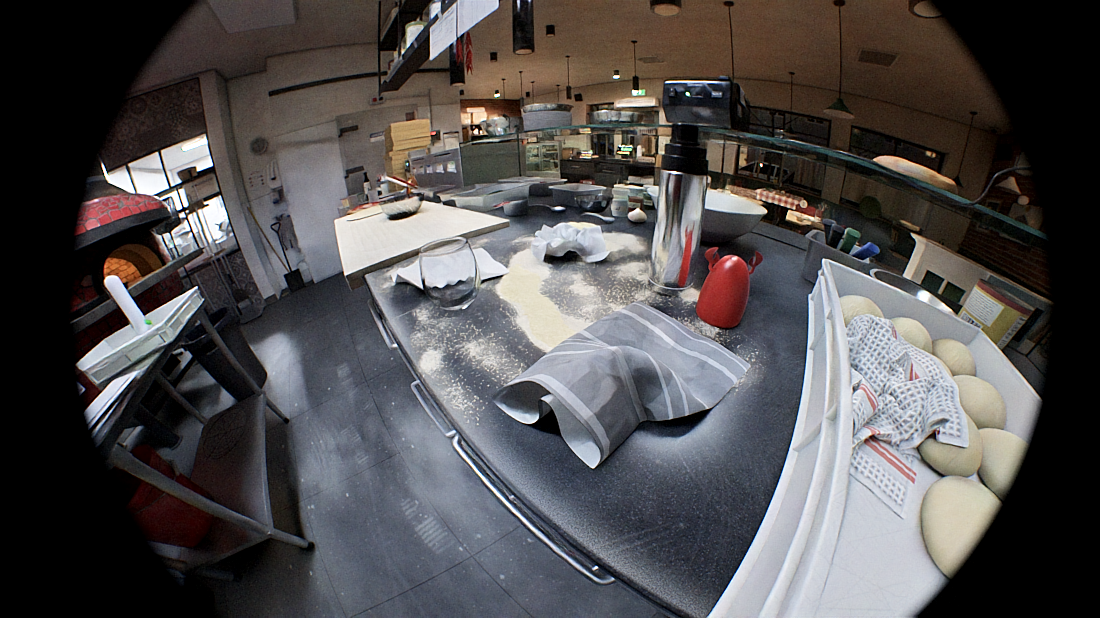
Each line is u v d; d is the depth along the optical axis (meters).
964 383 0.115
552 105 0.832
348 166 2.353
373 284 0.497
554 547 0.199
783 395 0.239
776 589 0.055
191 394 0.914
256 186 1.820
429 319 0.389
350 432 1.057
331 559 0.482
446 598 0.473
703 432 0.219
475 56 3.002
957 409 0.088
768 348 0.308
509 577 0.579
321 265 2.617
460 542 0.685
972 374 0.121
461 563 0.608
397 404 1.258
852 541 0.078
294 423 1.017
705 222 0.570
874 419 0.157
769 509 0.130
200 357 0.753
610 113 0.717
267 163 1.809
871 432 0.137
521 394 0.270
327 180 2.271
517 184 1.153
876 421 0.152
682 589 0.099
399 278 0.480
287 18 0.674
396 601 0.418
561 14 1.858
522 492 0.180
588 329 0.358
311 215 2.299
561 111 0.858
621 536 0.144
